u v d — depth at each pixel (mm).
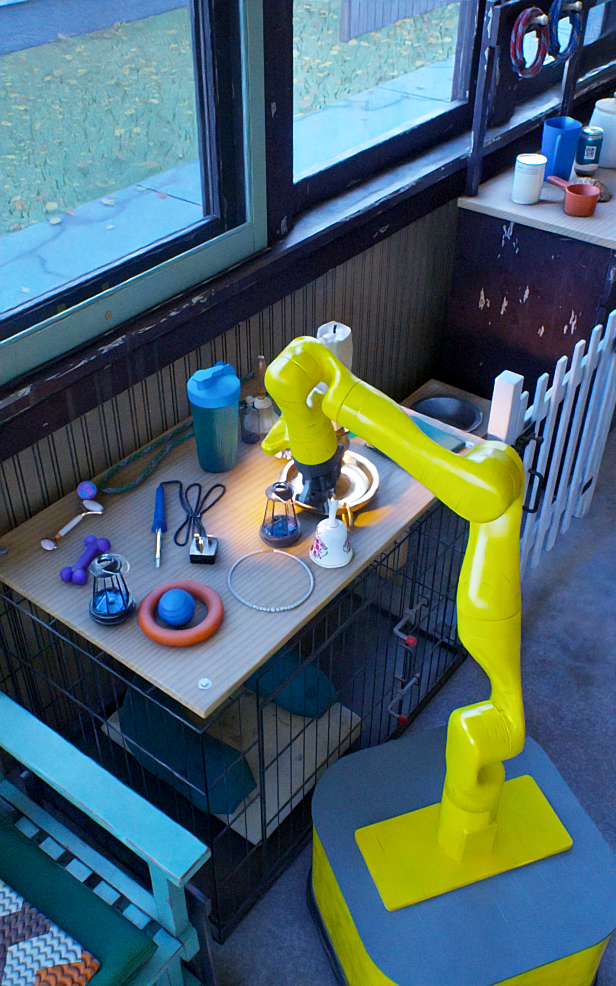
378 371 2769
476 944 1515
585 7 2641
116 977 1305
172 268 1871
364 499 1765
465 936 1525
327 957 1780
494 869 1604
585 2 2629
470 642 1378
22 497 1823
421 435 1291
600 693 2291
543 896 1577
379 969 1491
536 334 2651
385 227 2454
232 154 1897
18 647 1981
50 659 2080
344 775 1762
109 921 1364
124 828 1284
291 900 1887
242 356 2209
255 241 2045
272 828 1952
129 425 1988
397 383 2895
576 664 2362
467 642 1383
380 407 1318
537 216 2479
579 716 2237
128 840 1271
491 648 1367
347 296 2474
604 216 2478
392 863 1614
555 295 2554
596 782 2097
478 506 1265
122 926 1358
